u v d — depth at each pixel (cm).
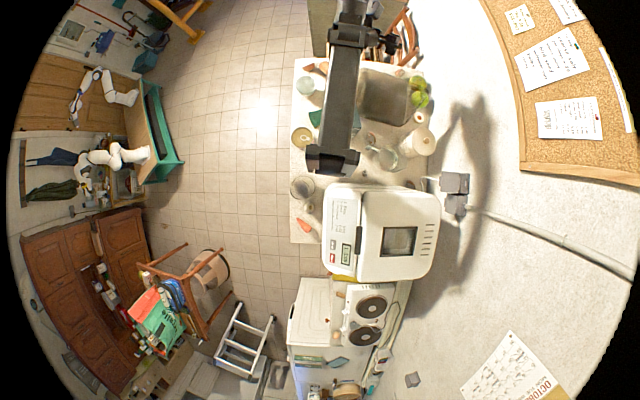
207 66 138.1
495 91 28.1
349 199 47.2
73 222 60.2
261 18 127.9
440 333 47.3
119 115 118.8
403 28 70.6
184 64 135.7
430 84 60.7
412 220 43.6
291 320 113.0
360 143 70.1
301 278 170.6
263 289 178.4
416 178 72.0
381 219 43.7
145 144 112.0
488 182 36.7
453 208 47.8
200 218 166.1
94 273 82.3
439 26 40.8
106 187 100.4
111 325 81.0
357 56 23.7
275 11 126.2
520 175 25.1
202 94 144.1
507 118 26.6
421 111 67.0
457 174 45.1
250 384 141.8
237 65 139.3
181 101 144.5
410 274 46.3
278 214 163.9
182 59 134.1
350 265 49.6
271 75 142.1
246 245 169.8
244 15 125.8
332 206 49.9
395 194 42.9
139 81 99.3
